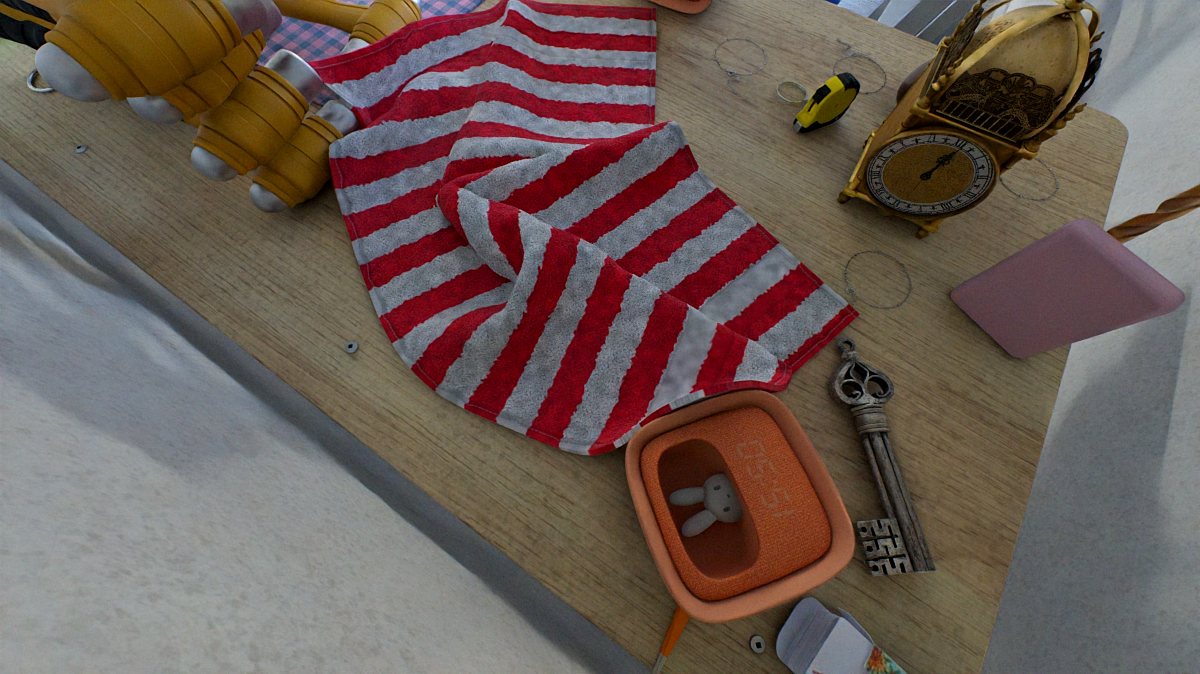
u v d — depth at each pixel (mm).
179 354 284
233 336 315
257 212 353
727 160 378
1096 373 409
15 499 107
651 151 343
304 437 296
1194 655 250
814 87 411
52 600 90
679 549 212
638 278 311
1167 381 348
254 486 190
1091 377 412
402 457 285
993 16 1639
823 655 231
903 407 301
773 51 428
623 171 346
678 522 246
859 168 354
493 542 268
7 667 75
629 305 304
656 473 227
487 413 292
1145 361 373
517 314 283
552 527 271
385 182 360
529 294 284
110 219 349
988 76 245
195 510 148
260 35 273
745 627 253
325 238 345
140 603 103
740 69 418
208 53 229
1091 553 328
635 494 220
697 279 328
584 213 349
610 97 398
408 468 283
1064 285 261
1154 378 358
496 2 450
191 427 201
